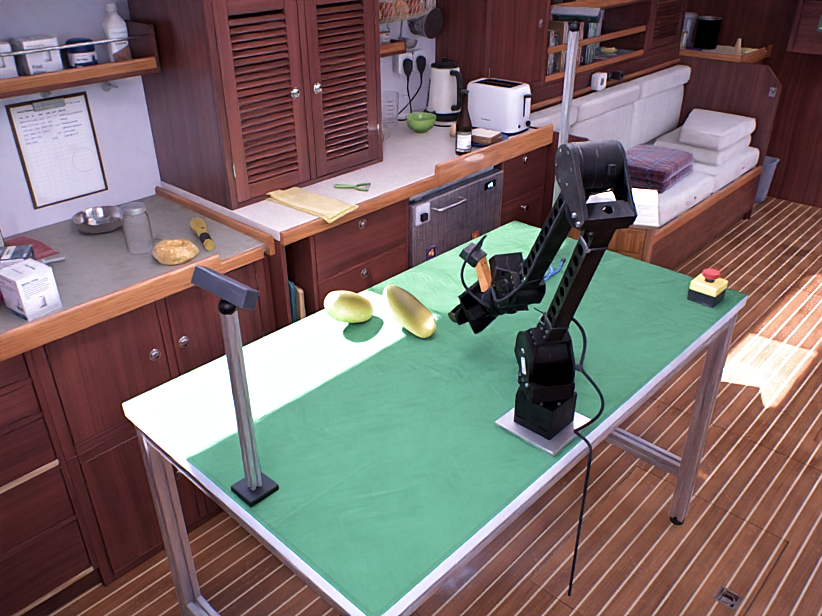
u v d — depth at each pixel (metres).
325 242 2.136
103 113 2.162
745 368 2.971
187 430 1.382
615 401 1.453
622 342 1.649
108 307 1.706
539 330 1.296
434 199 2.430
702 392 1.985
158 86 2.154
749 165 4.098
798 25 4.125
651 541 2.165
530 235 2.192
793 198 4.624
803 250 3.983
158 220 2.172
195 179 2.206
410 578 1.073
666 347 1.629
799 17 4.104
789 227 4.268
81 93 2.090
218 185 2.125
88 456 1.847
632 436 2.255
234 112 2.017
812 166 4.479
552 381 1.366
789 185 4.612
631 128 4.013
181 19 1.940
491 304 1.492
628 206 1.036
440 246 2.544
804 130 4.435
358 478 1.262
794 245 4.042
